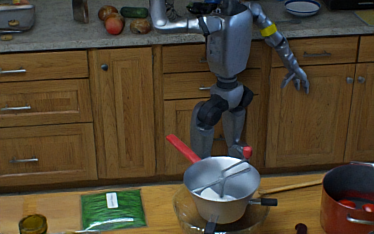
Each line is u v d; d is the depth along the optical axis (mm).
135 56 3149
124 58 3147
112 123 3311
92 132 3323
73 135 3328
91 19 3281
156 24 2710
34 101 3203
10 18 3246
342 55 3276
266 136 3470
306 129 3465
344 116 3452
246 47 2875
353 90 3381
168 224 1874
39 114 3240
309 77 3323
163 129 3386
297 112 3408
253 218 1895
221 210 1702
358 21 3238
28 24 3174
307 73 3302
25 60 3093
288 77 3130
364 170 1906
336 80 3346
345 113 3444
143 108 3290
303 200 1969
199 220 1889
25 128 3268
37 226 1684
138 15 3263
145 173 3480
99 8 3418
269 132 3446
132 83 3218
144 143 3390
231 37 2762
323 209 1823
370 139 3544
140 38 3075
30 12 3317
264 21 2908
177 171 3498
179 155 3459
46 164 3384
